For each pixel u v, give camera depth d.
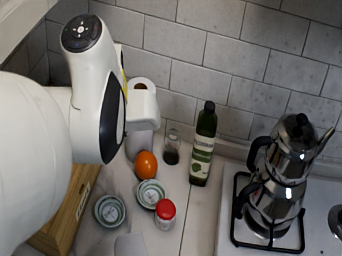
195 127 1.110
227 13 0.940
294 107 1.038
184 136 1.130
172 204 0.854
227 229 0.811
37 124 0.189
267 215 0.759
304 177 0.722
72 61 0.419
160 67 1.032
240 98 1.044
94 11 0.983
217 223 0.873
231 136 1.110
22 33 0.429
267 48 0.969
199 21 0.958
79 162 0.424
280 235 0.816
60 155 0.213
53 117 0.221
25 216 0.153
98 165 0.921
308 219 0.872
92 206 0.839
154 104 0.625
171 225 0.844
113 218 0.822
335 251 0.788
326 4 0.898
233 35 0.964
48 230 0.617
